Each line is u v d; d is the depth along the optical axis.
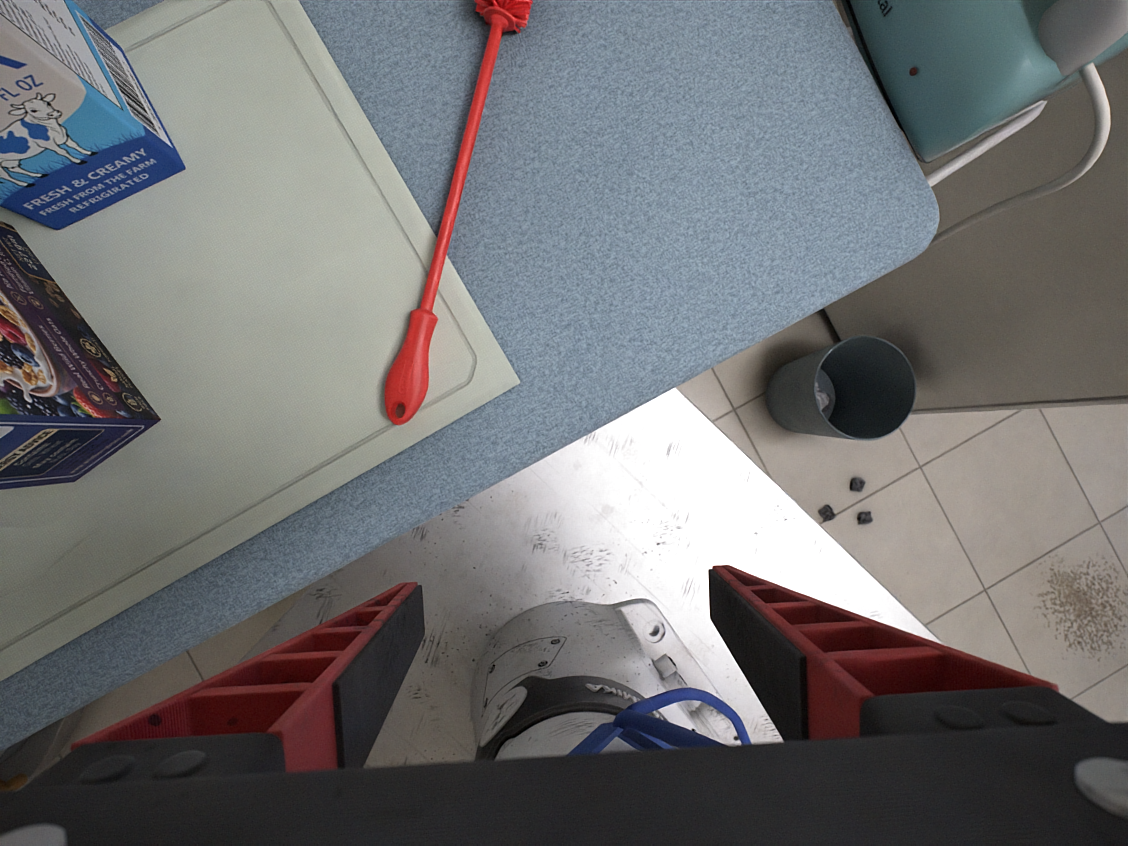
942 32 0.340
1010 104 0.328
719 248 0.367
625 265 0.363
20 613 0.335
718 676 0.443
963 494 1.289
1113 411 1.315
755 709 0.444
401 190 0.353
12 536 0.336
